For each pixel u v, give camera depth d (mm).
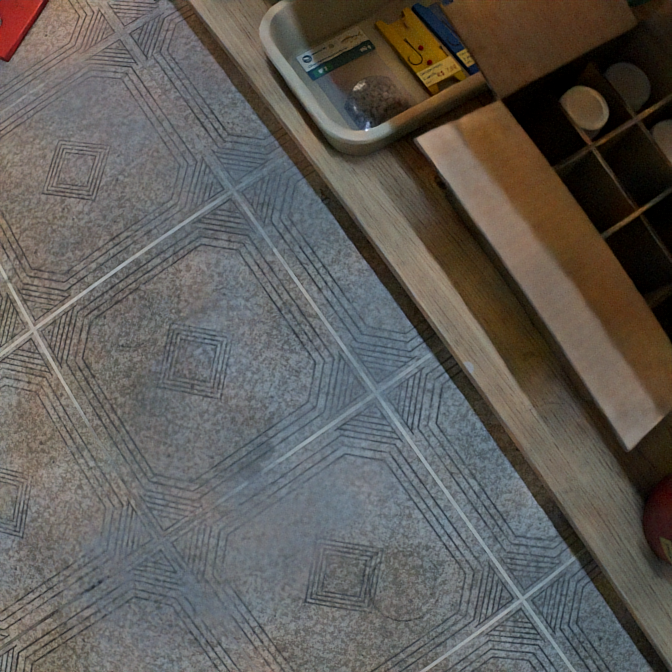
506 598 667
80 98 743
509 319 531
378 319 710
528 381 523
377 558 671
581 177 411
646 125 436
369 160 548
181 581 660
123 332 699
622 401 325
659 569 501
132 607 653
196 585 660
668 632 493
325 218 726
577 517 507
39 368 690
